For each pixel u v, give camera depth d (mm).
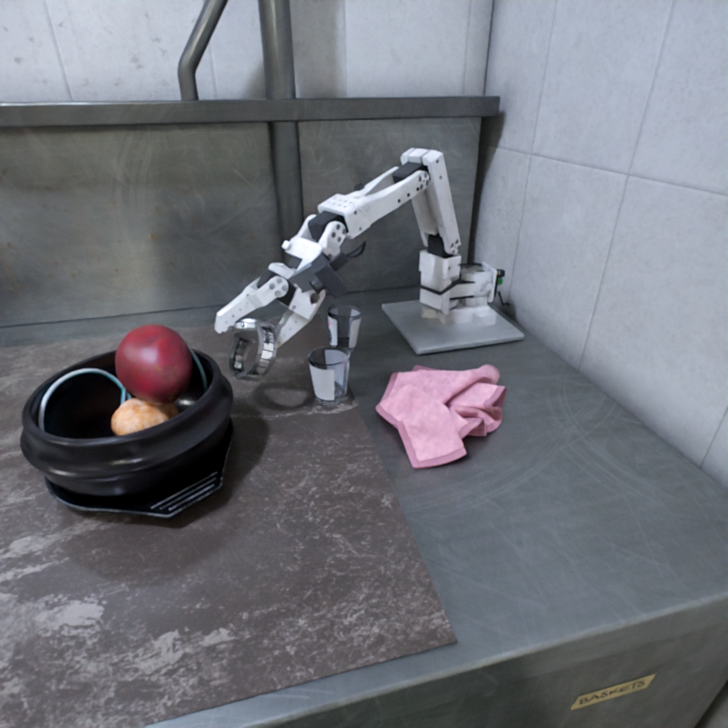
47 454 380
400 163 787
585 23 567
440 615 337
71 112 607
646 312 533
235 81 713
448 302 698
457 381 539
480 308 731
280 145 692
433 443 483
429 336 696
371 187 571
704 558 378
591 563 375
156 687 298
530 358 658
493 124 792
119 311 794
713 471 477
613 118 544
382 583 359
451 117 723
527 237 738
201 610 342
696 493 438
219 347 691
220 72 703
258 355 488
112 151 682
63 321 780
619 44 523
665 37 468
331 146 749
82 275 753
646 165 508
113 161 689
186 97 644
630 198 534
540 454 486
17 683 301
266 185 754
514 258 781
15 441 510
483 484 450
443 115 717
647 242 520
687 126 457
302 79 732
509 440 506
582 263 624
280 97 661
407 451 485
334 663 310
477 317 724
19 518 418
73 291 761
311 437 510
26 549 389
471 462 477
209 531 403
